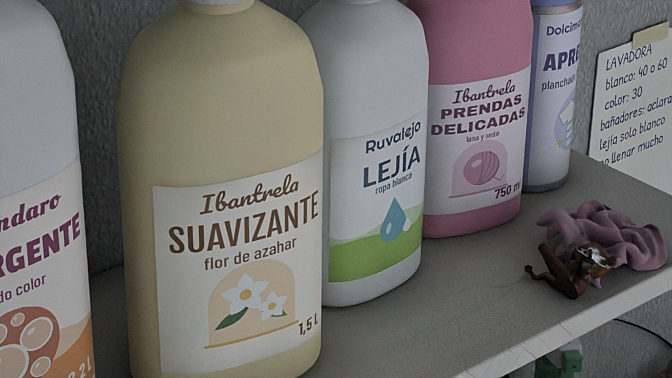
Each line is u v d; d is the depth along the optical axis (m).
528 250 1.134
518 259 1.122
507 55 1.095
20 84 0.804
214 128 0.873
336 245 1.034
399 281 1.080
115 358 1.005
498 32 1.082
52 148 0.838
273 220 0.918
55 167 0.844
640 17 1.406
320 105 0.916
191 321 0.925
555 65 1.162
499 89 1.104
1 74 0.791
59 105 0.834
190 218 0.894
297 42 0.889
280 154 0.901
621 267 1.114
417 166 1.053
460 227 1.143
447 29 1.068
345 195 1.018
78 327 0.900
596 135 1.423
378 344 1.023
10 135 0.811
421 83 1.026
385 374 0.993
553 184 1.212
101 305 1.061
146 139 0.874
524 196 1.207
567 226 1.110
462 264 1.115
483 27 1.074
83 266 0.893
